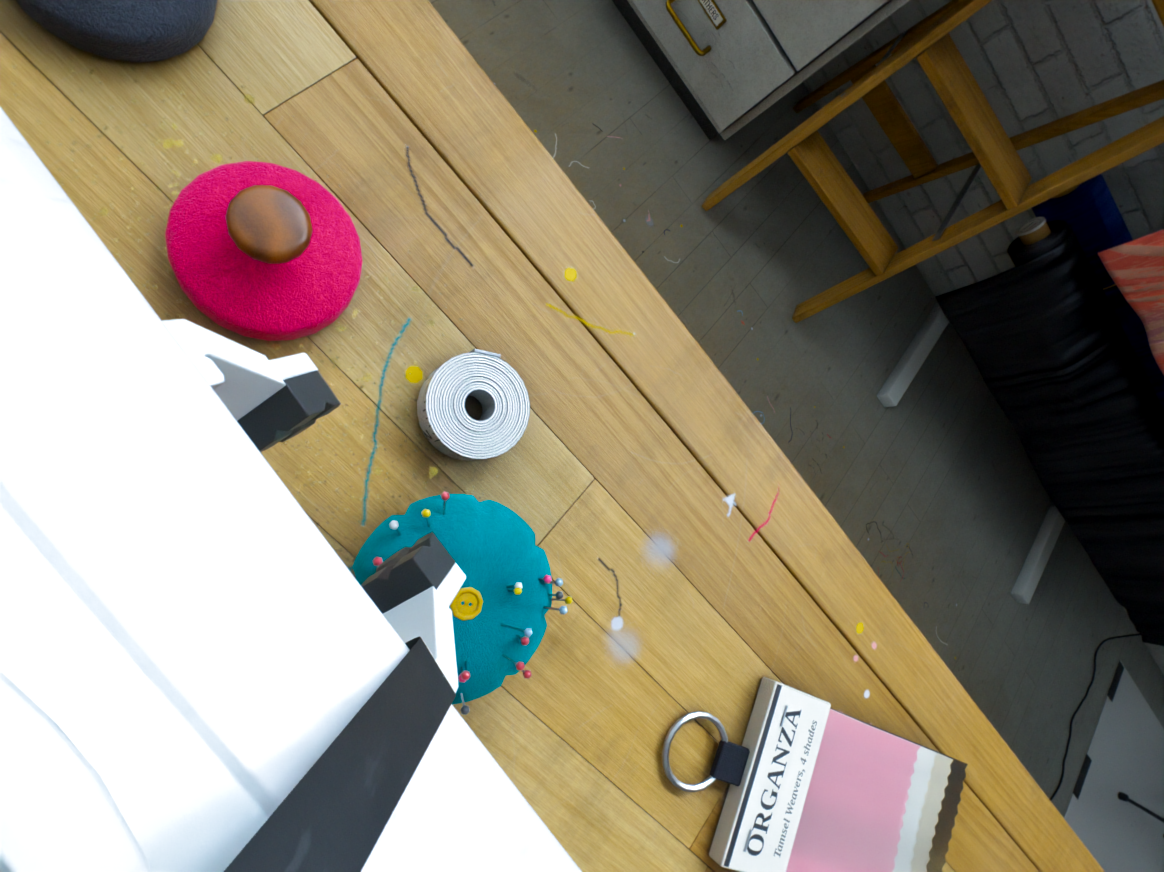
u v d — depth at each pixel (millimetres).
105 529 71
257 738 74
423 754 92
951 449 1914
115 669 67
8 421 68
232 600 81
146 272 203
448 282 251
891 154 1692
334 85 235
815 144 1324
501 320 261
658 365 297
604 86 1395
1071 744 2140
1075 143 1411
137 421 82
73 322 81
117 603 68
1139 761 2356
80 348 80
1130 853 2286
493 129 265
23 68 191
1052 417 1496
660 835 282
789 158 1658
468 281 255
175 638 72
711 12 1225
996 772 404
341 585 100
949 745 383
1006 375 1479
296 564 94
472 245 257
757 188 1596
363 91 240
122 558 71
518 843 105
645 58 1454
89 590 67
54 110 194
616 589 279
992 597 1971
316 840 65
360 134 238
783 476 330
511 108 269
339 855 66
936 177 1534
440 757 99
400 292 242
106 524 71
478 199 261
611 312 287
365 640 98
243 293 200
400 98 246
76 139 197
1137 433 1431
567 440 272
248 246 185
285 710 79
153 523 77
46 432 71
